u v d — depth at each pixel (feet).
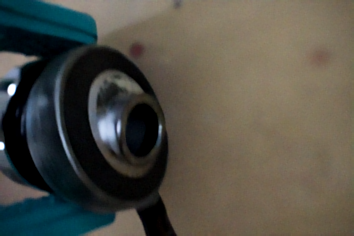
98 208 0.239
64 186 0.222
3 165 0.270
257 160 0.299
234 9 0.289
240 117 0.301
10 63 0.453
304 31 0.264
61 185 0.222
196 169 0.332
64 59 0.233
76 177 0.214
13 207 0.251
